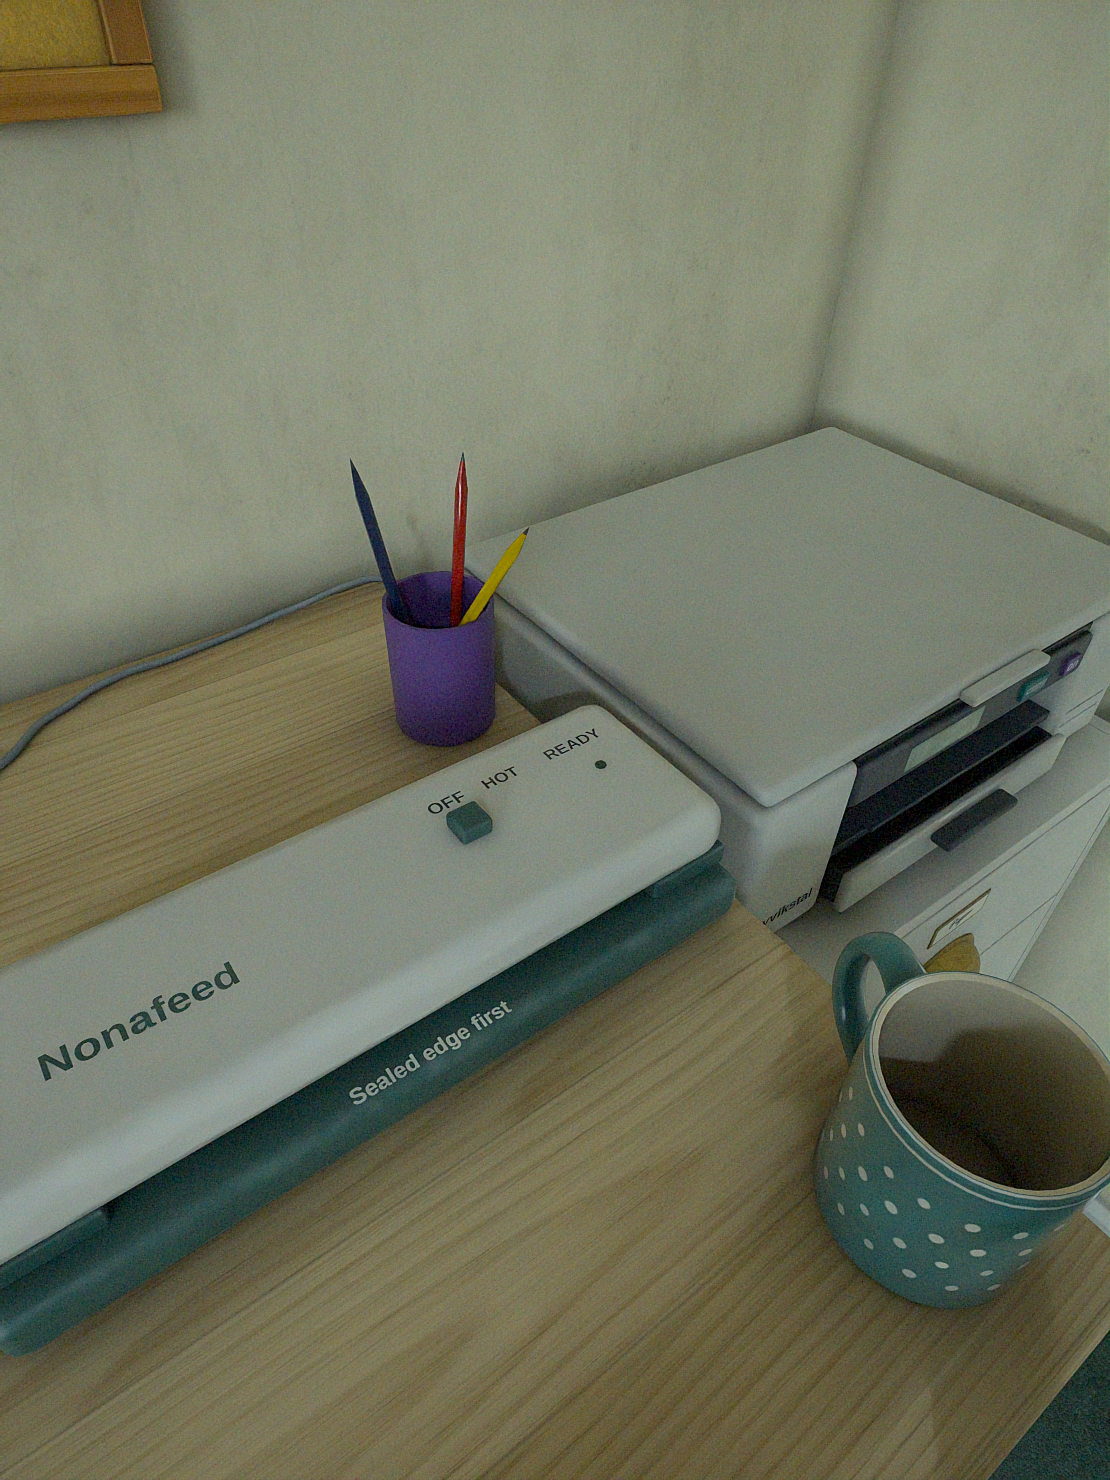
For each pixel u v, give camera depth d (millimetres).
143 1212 327
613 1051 410
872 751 544
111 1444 301
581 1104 391
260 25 488
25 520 553
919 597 637
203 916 378
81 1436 303
